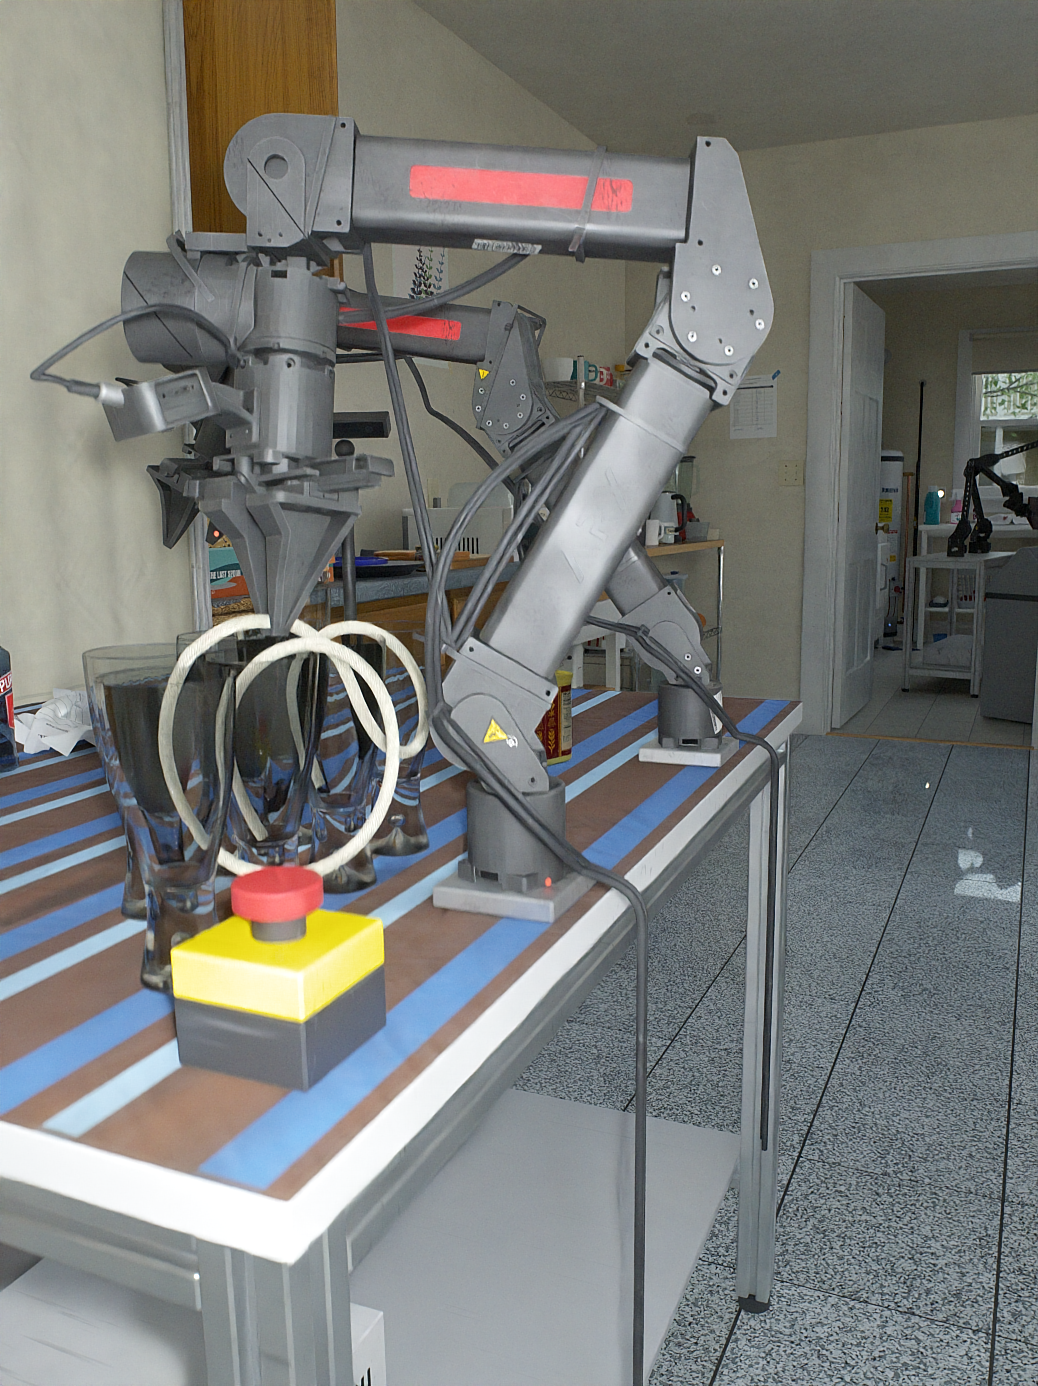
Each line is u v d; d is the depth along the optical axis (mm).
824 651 5137
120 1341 893
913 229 4723
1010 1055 2167
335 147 602
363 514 3364
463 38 3717
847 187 4805
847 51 3843
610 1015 2371
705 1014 2369
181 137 1583
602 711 1328
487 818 670
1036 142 4479
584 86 4166
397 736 652
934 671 6245
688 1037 2268
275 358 618
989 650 5491
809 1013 2366
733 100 4323
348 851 646
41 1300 940
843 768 4552
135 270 616
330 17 1873
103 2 1462
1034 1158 1821
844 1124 1937
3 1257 1251
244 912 481
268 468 638
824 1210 1698
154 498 1612
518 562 2990
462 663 648
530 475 1046
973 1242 1615
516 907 661
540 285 4415
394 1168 501
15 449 1380
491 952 614
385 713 650
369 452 3373
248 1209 399
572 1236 1286
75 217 1444
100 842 825
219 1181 405
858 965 2609
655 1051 2211
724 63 3951
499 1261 1244
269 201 600
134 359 1558
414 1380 1071
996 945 2711
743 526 5223
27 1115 450
